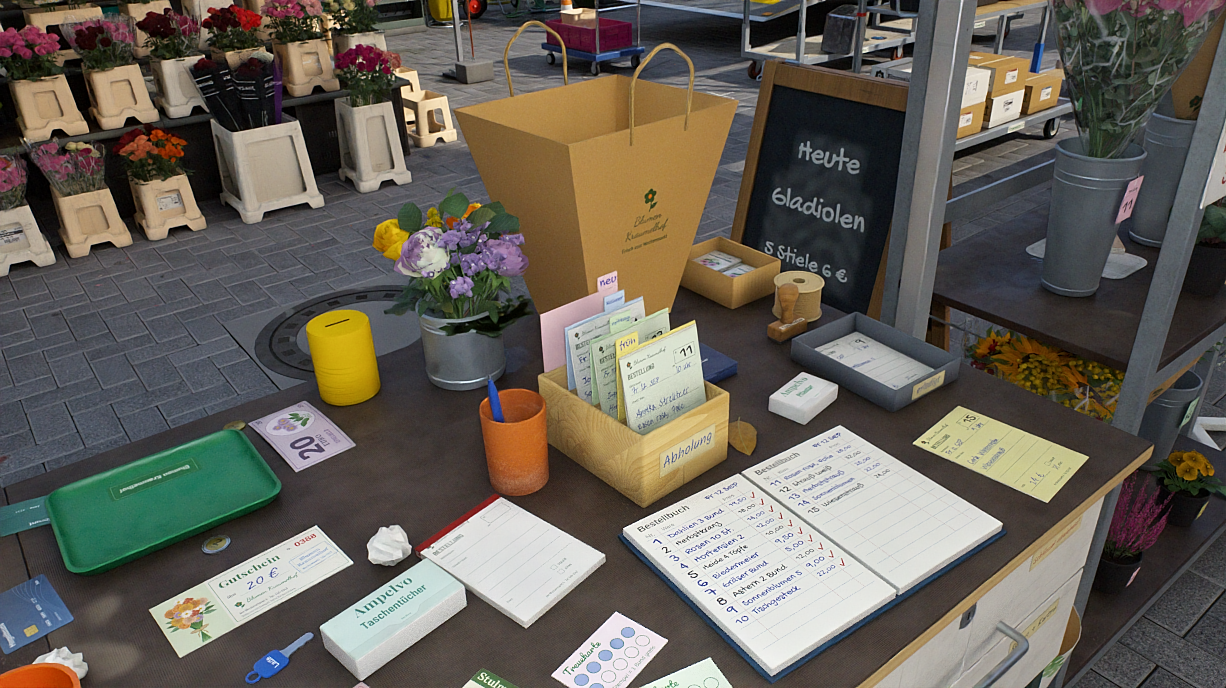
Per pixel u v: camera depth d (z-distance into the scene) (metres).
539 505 0.905
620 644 0.740
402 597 0.761
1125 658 1.806
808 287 1.230
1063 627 1.053
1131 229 1.670
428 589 0.769
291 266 3.712
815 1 7.193
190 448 0.992
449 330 1.039
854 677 0.705
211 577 0.825
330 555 0.845
